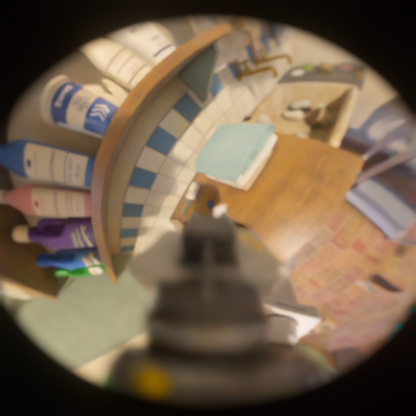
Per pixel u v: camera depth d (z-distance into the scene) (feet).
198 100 0.641
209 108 0.795
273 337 0.383
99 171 0.319
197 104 0.685
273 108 1.127
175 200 1.772
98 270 0.847
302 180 0.730
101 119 0.209
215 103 0.759
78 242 0.511
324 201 0.604
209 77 0.304
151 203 1.436
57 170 0.204
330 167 0.536
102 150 0.265
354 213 1.460
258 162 0.812
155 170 1.109
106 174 0.362
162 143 0.895
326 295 1.474
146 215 1.522
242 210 1.121
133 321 0.680
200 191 1.538
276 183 0.896
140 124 0.592
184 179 1.562
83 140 0.351
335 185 0.527
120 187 0.943
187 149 1.168
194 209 1.590
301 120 0.994
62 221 0.386
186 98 0.566
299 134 1.001
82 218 0.553
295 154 0.743
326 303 1.338
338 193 0.513
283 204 0.853
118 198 1.008
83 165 0.318
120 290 1.057
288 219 0.816
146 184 1.161
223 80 0.476
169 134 0.853
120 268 1.343
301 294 2.053
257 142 0.627
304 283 2.130
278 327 0.478
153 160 0.990
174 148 1.041
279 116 1.250
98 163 0.291
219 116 0.967
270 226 0.921
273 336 0.395
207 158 0.947
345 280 1.244
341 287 1.244
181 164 1.306
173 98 0.521
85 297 0.557
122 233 1.350
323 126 0.743
